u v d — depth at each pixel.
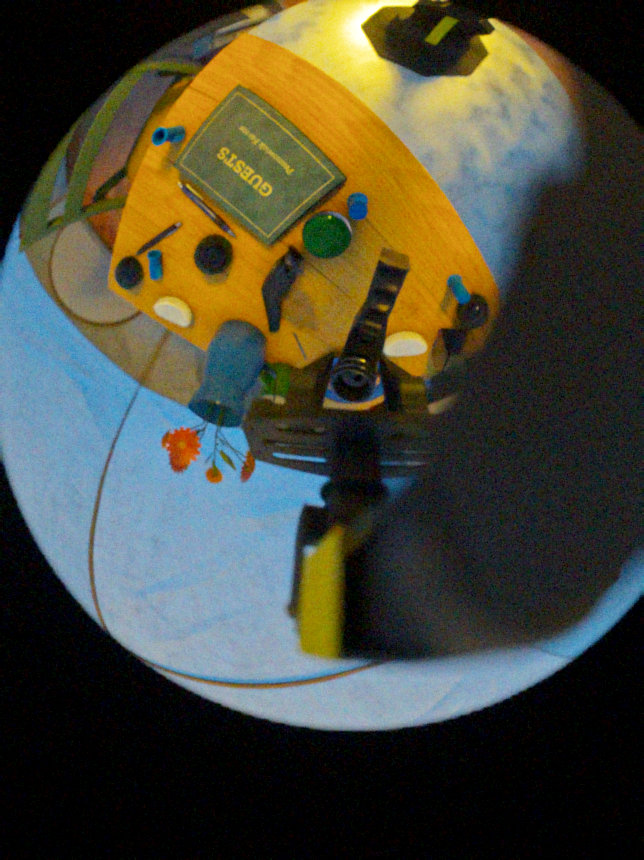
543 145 0.255
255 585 0.293
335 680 0.125
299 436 0.151
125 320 0.863
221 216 0.316
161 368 1.013
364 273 0.416
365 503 0.115
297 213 0.311
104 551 0.146
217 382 0.395
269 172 0.259
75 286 0.565
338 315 0.486
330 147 0.254
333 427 0.147
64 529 0.092
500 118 0.239
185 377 1.097
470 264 0.397
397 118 0.273
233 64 0.120
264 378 0.516
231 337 0.443
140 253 0.331
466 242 0.365
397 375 0.205
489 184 0.351
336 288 0.439
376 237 0.365
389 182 0.296
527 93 0.172
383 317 0.213
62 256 0.461
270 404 0.163
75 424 0.299
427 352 0.573
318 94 0.189
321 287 0.436
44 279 0.372
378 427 0.146
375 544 0.051
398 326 0.511
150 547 0.235
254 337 0.478
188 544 0.303
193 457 0.280
